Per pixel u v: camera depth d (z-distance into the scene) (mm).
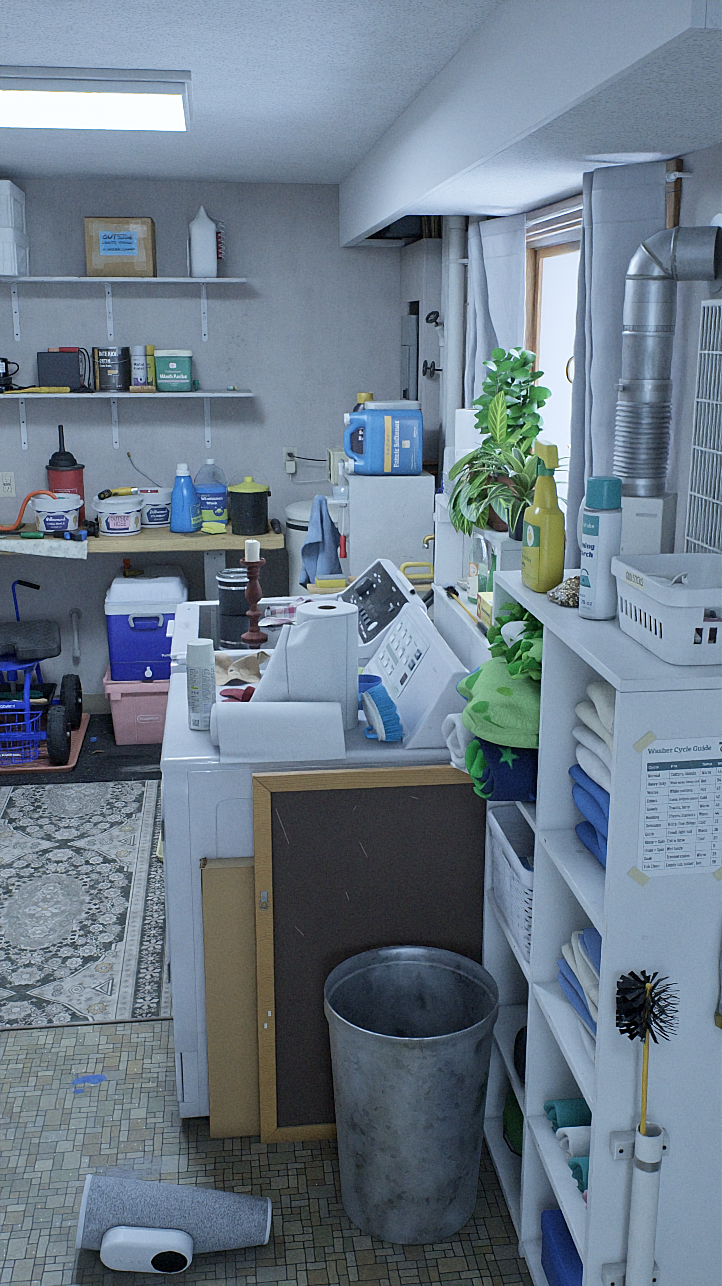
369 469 4588
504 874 2456
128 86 3006
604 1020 1844
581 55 1880
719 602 1739
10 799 4747
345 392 5583
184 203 5291
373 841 2603
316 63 2922
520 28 2234
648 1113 1897
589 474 2810
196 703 2748
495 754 2261
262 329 5466
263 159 4582
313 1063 2721
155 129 3554
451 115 2879
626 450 2487
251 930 2649
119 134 3998
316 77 3085
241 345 5472
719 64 1664
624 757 1737
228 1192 2450
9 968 3495
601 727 1969
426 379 4999
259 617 3427
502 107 2386
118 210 5264
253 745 2617
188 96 3207
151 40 2692
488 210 3719
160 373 5224
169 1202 2389
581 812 2043
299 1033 2698
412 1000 2655
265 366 5508
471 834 2628
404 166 3580
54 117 3355
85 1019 3231
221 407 5530
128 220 5035
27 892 3965
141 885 4017
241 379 5509
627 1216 1942
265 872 2583
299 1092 2735
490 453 3078
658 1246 1965
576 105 1971
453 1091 2356
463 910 2672
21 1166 2676
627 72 1717
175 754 2609
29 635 5156
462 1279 2360
